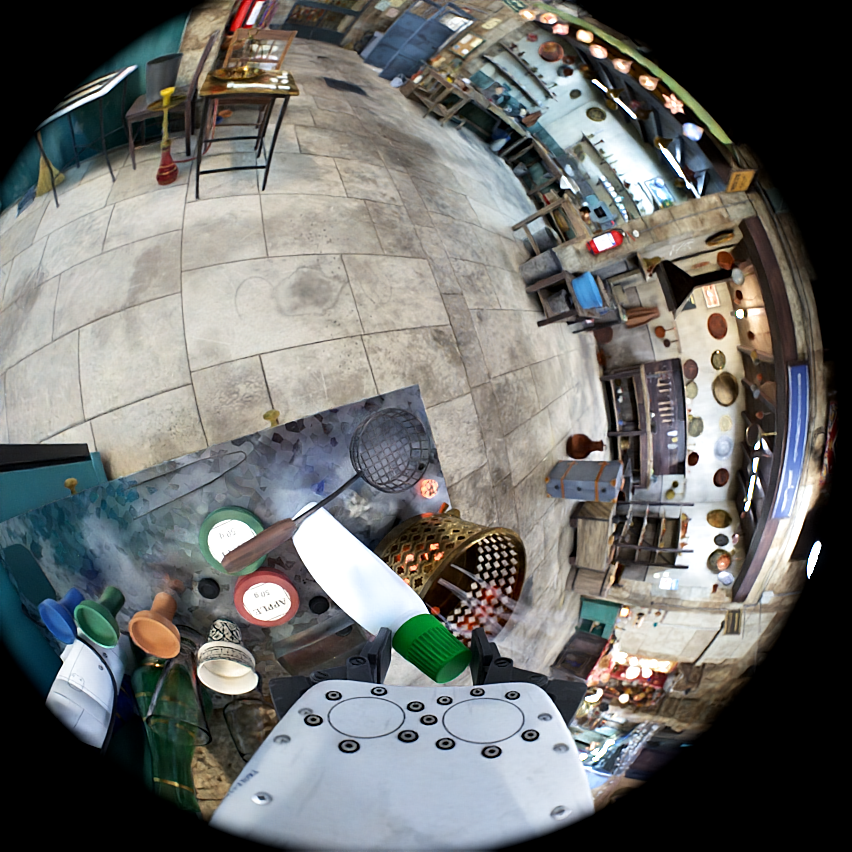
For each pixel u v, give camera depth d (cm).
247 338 97.2
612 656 208.1
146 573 20.5
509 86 152.7
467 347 164.8
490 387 173.3
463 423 155.6
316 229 116.5
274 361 102.8
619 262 170.0
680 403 253.9
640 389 286.8
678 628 129.4
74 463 39.1
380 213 140.2
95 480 49.3
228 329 92.9
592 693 216.1
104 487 19.3
